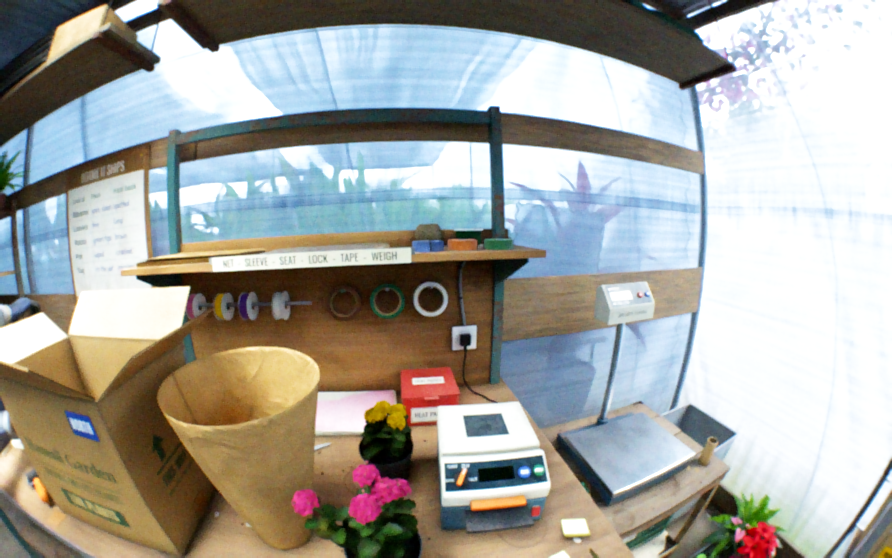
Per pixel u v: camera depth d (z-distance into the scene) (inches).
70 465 10.30
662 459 28.32
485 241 31.18
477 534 17.81
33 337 14.15
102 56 21.53
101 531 11.12
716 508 33.32
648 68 34.83
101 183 33.28
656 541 29.66
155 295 21.74
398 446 21.24
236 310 36.60
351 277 37.40
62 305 35.36
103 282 35.72
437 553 16.36
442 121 35.97
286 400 20.15
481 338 40.24
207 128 32.54
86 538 9.61
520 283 42.49
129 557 10.34
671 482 26.67
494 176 36.91
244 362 19.99
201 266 26.34
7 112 17.62
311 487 16.86
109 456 10.77
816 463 15.06
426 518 19.75
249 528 17.11
